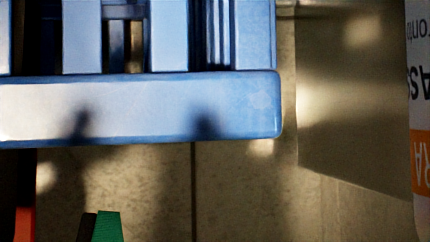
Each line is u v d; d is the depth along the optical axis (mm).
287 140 867
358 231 751
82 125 302
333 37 721
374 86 622
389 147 592
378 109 613
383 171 604
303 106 820
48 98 300
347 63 684
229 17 355
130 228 828
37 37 650
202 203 844
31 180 580
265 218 856
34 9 665
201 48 449
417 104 278
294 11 852
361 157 651
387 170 596
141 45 845
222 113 312
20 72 416
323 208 858
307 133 806
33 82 300
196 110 310
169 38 312
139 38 845
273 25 321
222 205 848
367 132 637
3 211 369
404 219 644
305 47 811
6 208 370
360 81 652
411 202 556
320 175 867
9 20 301
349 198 775
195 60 474
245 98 314
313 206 867
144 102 307
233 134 313
